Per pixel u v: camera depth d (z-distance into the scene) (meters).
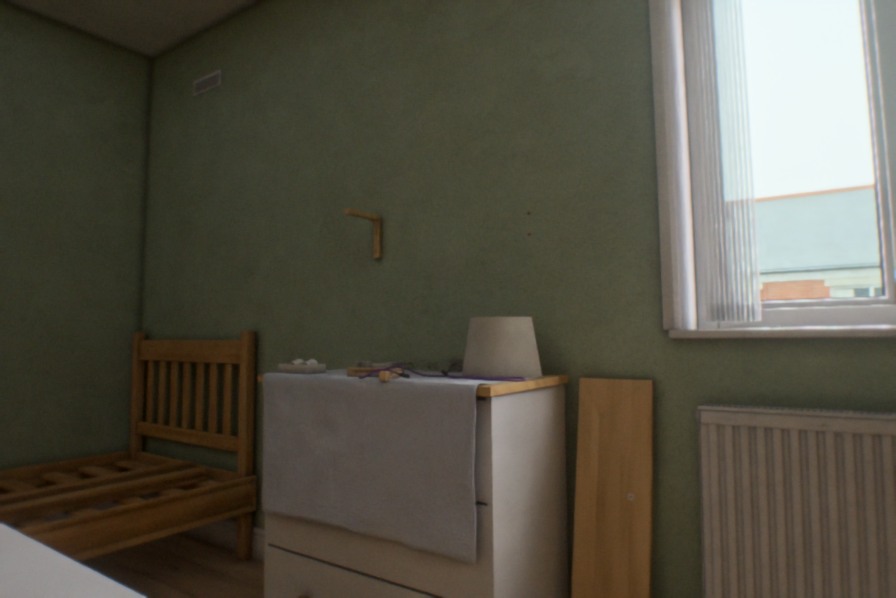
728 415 1.335
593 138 1.668
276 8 2.554
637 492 1.469
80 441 2.755
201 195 2.787
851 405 1.275
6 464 2.498
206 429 2.638
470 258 1.881
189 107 2.904
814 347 1.324
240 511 2.309
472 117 1.914
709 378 1.449
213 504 2.212
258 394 2.443
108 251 2.915
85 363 2.795
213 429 2.528
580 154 1.687
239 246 2.586
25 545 0.517
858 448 1.194
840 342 1.295
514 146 1.815
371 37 2.205
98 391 2.838
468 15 1.951
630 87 1.615
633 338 1.564
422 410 1.362
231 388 2.483
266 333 2.439
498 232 1.828
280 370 1.732
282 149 2.461
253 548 2.371
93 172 2.873
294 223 2.384
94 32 2.873
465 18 1.957
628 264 1.586
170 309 2.876
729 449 1.330
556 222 1.717
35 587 0.429
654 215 1.554
